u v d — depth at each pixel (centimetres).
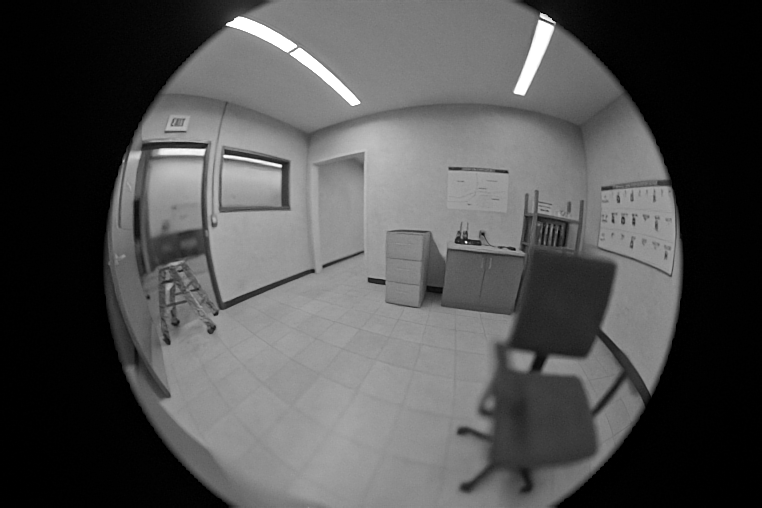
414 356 123.2
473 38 56.9
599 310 35.9
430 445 57.5
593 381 59.0
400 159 213.2
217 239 144.5
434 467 45.4
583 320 39.7
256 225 196.5
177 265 87.4
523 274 172.3
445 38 65.0
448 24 47.5
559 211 142.0
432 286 242.5
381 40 73.4
